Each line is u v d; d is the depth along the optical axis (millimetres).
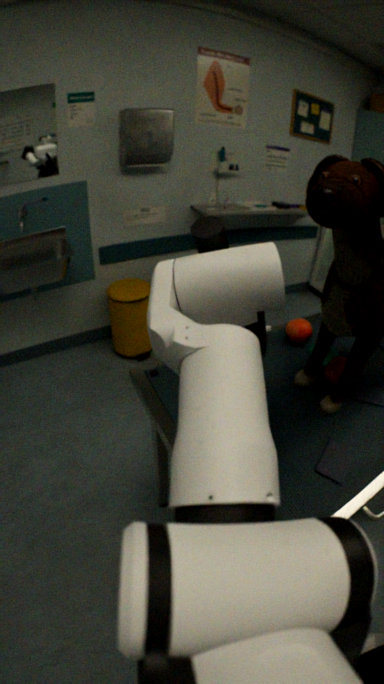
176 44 1164
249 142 1792
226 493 156
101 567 1058
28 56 904
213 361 211
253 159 1891
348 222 342
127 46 1084
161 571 102
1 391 1801
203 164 1777
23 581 940
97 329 2189
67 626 817
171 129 1431
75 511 1257
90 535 1172
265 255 259
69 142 1346
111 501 1319
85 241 1765
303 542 121
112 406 1780
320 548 117
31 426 1616
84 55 1034
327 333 668
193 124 1569
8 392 1801
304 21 1096
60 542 1124
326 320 566
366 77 1650
